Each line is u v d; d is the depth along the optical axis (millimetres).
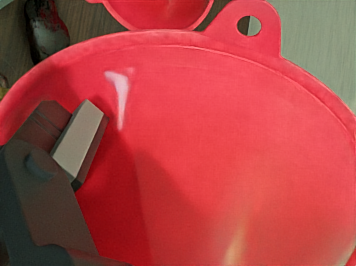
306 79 134
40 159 81
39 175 80
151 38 132
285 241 127
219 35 130
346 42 516
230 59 132
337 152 138
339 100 137
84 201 125
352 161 143
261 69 133
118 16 425
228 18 127
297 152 131
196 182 122
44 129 105
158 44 133
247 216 122
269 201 125
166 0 413
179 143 124
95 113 118
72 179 91
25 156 82
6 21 378
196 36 131
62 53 138
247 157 126
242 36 129
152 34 132
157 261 116
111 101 130
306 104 135
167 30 131
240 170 124
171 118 126
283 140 130
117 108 129
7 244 70
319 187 134
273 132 129
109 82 132
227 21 127
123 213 120
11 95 148
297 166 130
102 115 120
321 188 134
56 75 140
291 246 128
